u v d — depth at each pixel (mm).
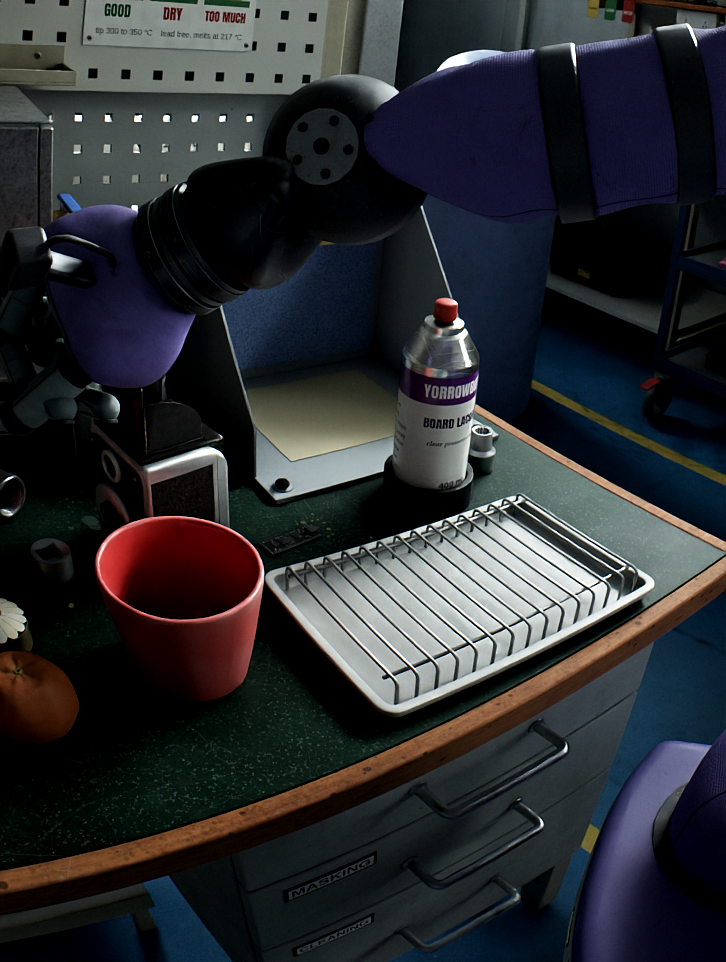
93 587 471
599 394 2575
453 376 654
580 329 3129
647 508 705
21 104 618
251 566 441
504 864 547
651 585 564
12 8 768
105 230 356
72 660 390
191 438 531
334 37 1052
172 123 969
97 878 231
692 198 344
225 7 940
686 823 382
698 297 3055
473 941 647
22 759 292
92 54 838
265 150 358
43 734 300
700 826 367
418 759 379
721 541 652
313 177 337
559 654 493
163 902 613
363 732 393
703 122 324
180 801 302
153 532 452
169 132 968
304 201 341
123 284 341
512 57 357
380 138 338
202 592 460
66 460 609
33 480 578
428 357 655
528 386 2399
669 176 333
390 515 653
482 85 344
